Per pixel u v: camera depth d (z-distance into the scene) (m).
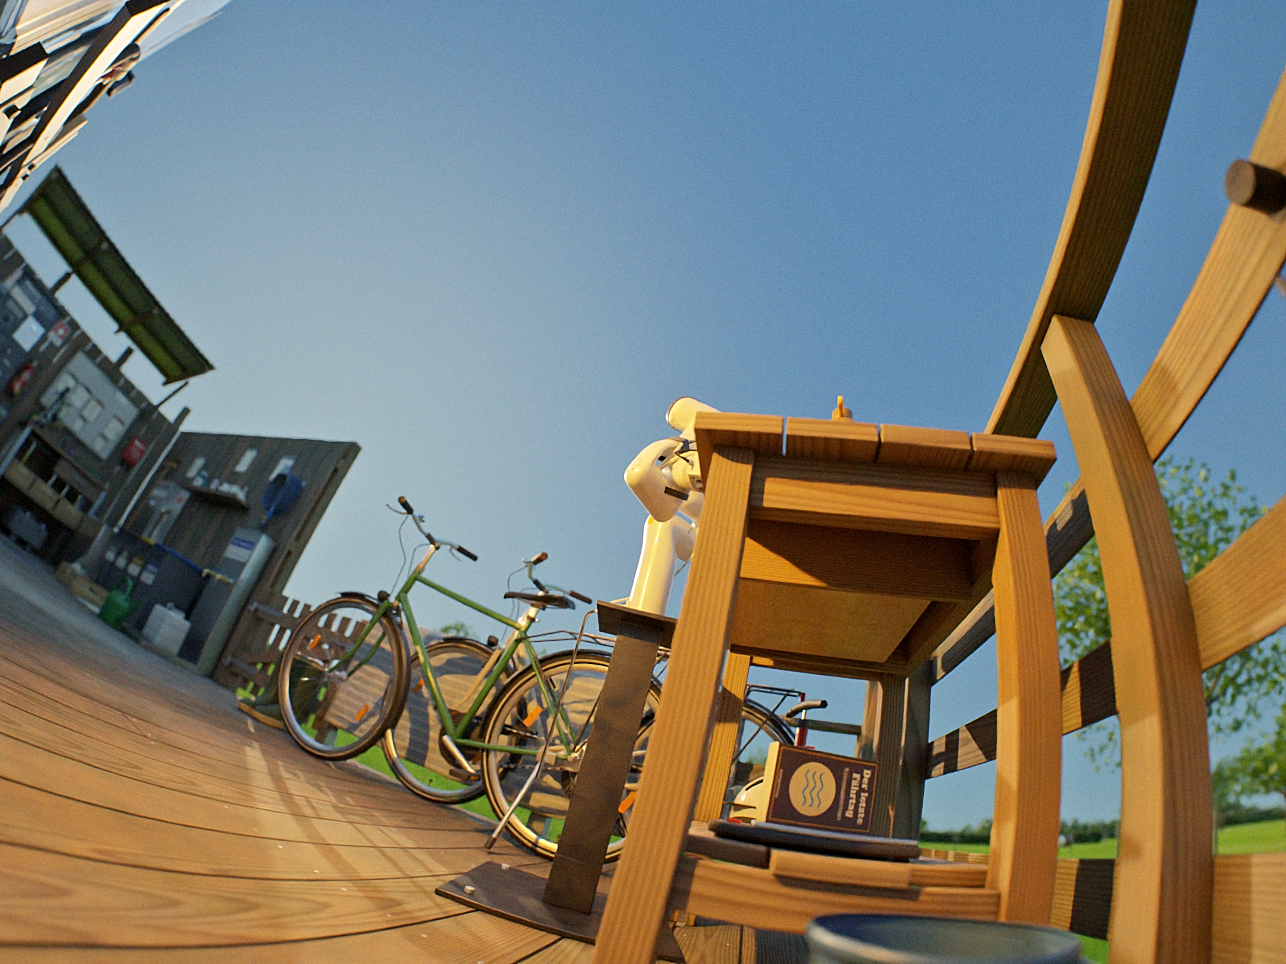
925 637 0.967
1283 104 0.170
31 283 1.831
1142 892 0.243
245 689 2.522
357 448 3.710
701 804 1.124
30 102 0.490
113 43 0.413
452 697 2.214
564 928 0.720
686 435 1.188
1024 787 0.414
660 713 0.561
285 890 0.480
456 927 0.603
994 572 0.606
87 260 2.963
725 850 0.508
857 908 0.402
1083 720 0.518
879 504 0.665
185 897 0.328
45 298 1.945
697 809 1.119
